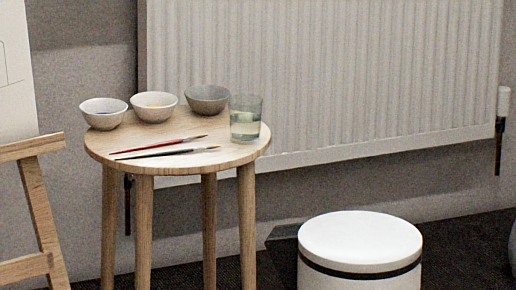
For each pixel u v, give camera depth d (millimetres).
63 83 3795
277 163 3965
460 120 4132
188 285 3956
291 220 4157
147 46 3737
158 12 3716
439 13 4011
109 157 3139
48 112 3804
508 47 4241
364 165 4188
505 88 4197
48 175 3856
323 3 3878
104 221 3374
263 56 3862
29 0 3697
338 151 4021
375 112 4027
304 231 3249
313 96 3945
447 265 4062
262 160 3946
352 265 3116
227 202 4068
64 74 3788
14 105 3048
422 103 4078
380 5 3934
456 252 4136
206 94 3416
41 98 3786
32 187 3115
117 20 3796
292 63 3893
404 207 4279
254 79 3867
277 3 3831
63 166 3864
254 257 3279
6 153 3013
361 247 3164
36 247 3905
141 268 3186
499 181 4370
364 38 3947
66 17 3745
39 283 3940
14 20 3028
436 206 4317
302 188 4139
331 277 3144
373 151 4061
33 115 3073
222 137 3243
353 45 3941
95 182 3910
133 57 3842
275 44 3864
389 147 4075
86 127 3854
